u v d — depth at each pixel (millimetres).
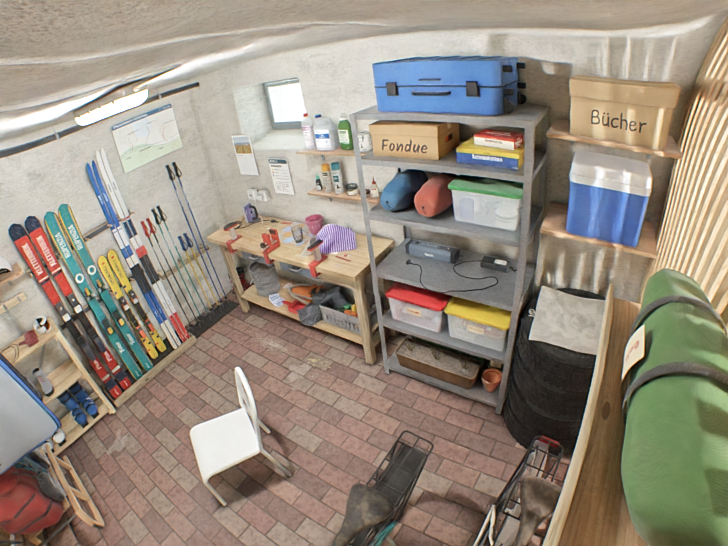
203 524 1934
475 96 1436
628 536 450
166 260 3225
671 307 594
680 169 1246
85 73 395
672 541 368
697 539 348
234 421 2188
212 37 493
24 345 2155
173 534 1870
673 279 660
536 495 1026
